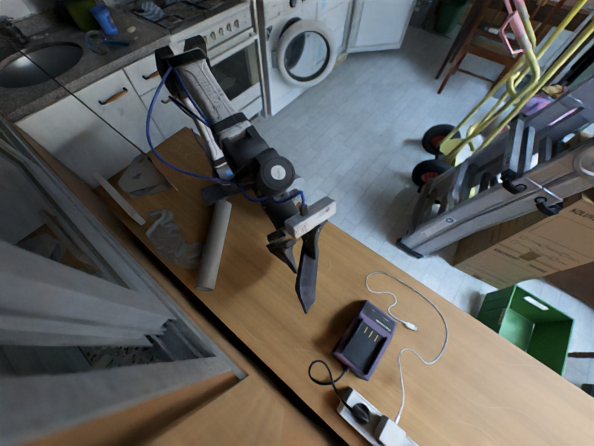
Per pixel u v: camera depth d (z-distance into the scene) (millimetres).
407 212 1644
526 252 1075
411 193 1721
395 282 655
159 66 455
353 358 524
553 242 966
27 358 329
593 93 828
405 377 548
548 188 821
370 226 1593
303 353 574
